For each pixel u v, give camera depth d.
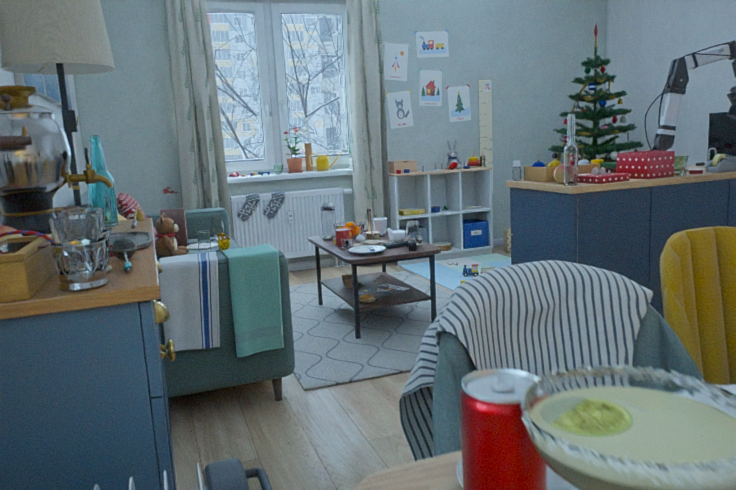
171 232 3.500
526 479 0.400
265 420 2.430
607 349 1.007
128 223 1.782
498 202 5.722
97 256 0.963
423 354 0.973
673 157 2.439
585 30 5.765
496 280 0.978
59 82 1.940
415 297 3.465
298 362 3.008
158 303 1.217
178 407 2.592
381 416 2.412
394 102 5.244
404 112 5.287
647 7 5.348
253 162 5.106
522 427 0.393
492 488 0.403
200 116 4.559
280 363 2.535
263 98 5.056
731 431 0.323
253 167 5.110
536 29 5.593
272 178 4.945
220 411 2.533
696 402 0.358
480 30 5.412
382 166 5.232
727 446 0.309
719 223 2.532
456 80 5.405
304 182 5.087
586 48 5.797
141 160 4.648
